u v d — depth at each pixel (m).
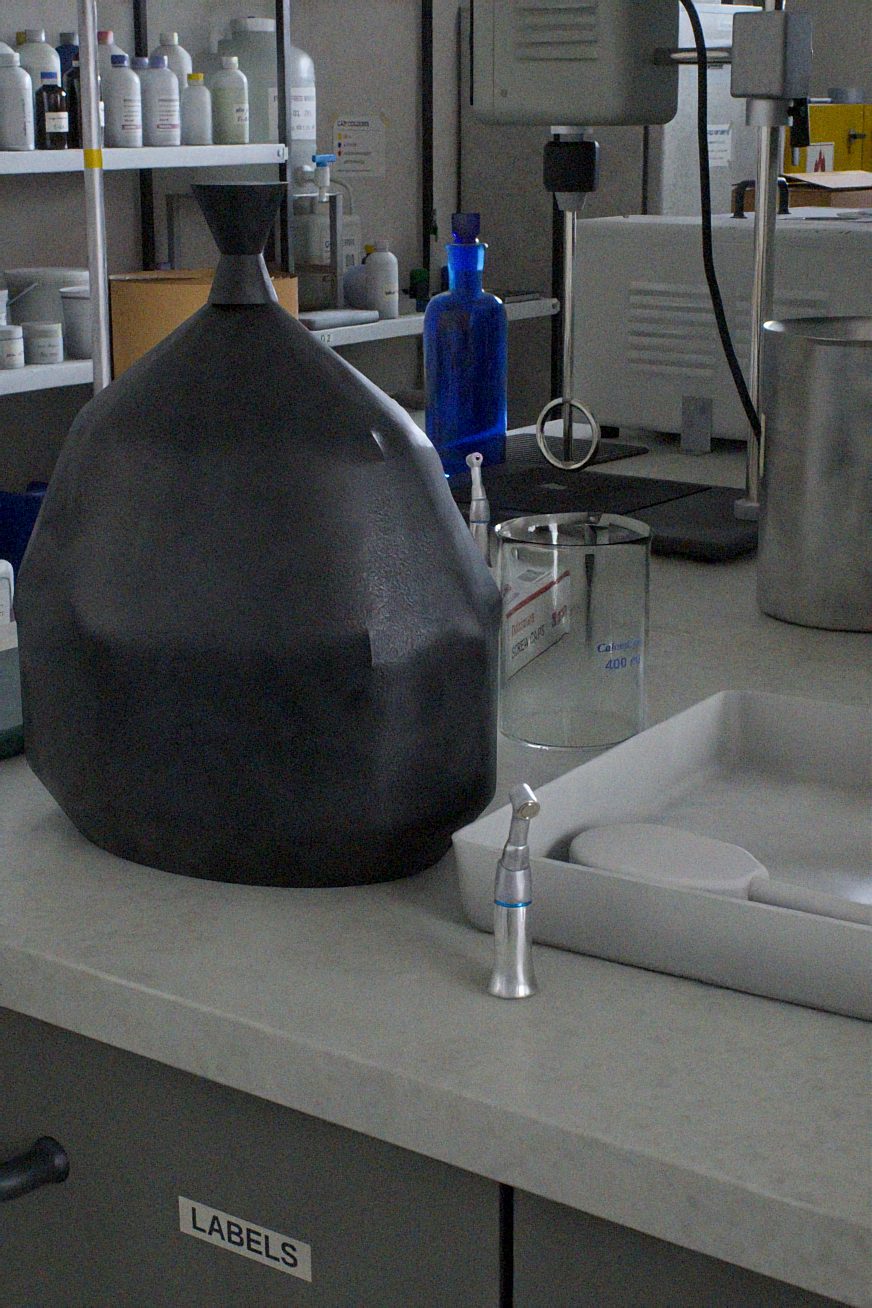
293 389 0.895
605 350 2.078
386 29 5.421
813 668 1.269
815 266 1.929
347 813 0.892
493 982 0.810
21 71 3.953
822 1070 0.747
